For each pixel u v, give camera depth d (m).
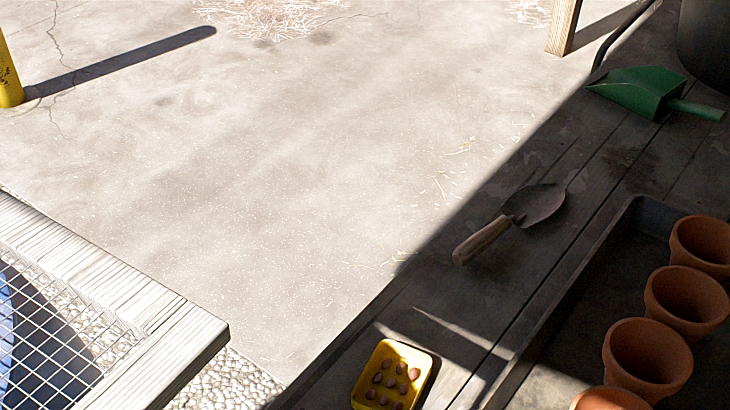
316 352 1.990
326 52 3.155
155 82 2.948
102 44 3.156
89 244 0.499
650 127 1.372
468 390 0.935
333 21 3.360
